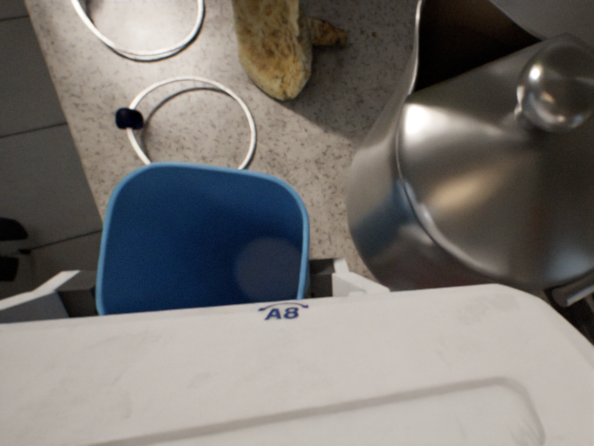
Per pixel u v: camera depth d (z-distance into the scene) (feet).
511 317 0.274
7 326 0.228
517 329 0.259
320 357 0.217
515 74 0.349
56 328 0.225
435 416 0.190
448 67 0.499
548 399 0.196
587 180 0.350
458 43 0.445
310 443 0.170
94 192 0.633
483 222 0.334
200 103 0.669
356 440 0.173
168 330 0.231
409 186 0.337
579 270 0.361
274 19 0.604
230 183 0.396
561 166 0.343
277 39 0.628
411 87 0.360
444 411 0.193
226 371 0.200
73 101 0.630
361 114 0.724
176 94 0.662
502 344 0.241
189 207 0.450
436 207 0.334
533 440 0.179
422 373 0.209
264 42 0.637
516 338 0.249
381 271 0.522
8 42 3.259
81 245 3.287
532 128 0.335
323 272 0.395
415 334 0.245
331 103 0.714
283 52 0.640
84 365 0.197
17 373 0.189
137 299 0.386
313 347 0.225
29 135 3.253
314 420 0.182
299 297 0.369
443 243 0.341
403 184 0.342
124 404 0.175
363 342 0.233
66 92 0.629
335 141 0.712
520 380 0.209
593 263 0.365
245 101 0.684
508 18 0.388
